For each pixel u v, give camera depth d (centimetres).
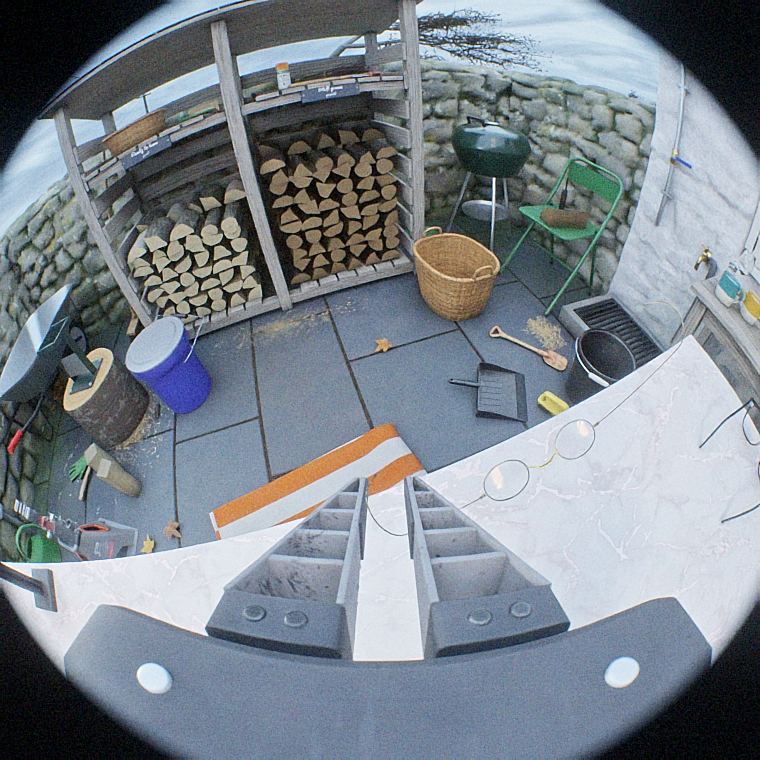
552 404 122.7
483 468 27.2
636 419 28.2
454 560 6.9
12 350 102.9
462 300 146.0
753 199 43.5
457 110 164.4
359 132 141.2
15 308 109.9
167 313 148.8
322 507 10.2
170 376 117.3
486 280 139.1
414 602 20.7
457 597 7.1
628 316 144.6
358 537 9.0
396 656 18.0
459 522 9.5
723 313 56.6
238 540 24.2
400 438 120.0
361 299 174.8
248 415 133.9
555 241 195.2
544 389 131.8
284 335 162.1
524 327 155.1
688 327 73.0
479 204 194.3
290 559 7.0
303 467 115.9
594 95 96.8
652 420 27.8
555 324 155.6
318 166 123.7
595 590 18.9
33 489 104.5
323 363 148.7
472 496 25.7
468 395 133.0
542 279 180.0
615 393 30.5
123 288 122.1
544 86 124.8
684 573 16.9
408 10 66.5
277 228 198.4
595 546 21.3
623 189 119.1
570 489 24.9
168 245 131.5
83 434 130.6
